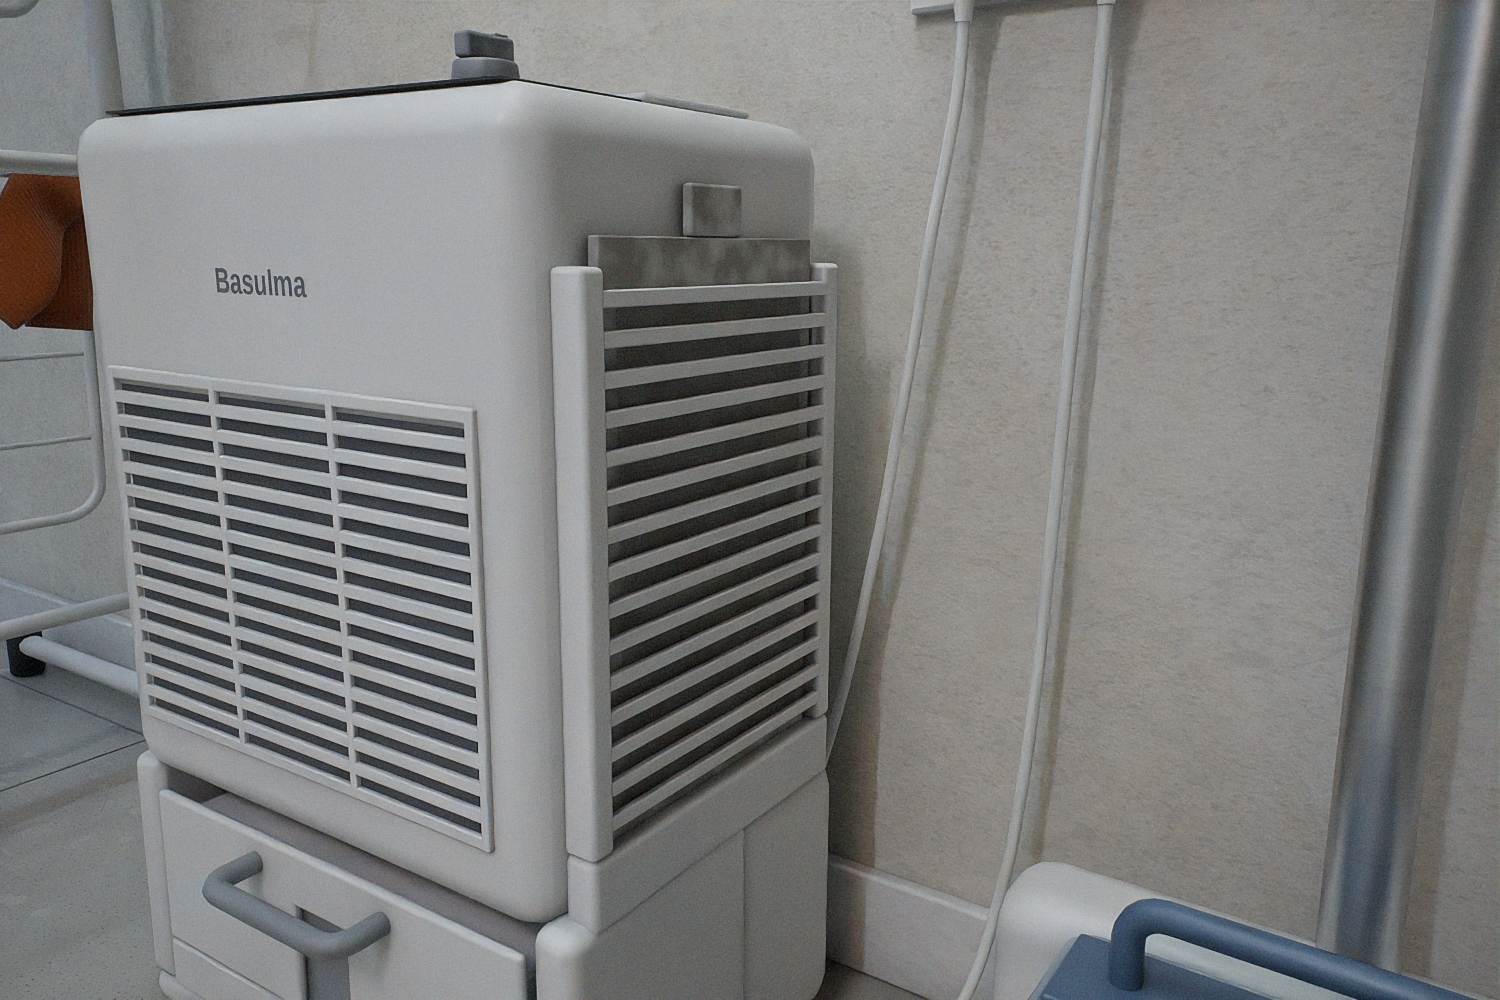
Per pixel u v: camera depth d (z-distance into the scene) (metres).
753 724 0.596
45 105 1.132
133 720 1.131
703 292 0.502
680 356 0.504
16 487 1.307
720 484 0.543
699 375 0.508
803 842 0.643
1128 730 0.626
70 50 1.091
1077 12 0.578
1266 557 0.571
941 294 0.643
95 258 0.597
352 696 0.534
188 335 0.563
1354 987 0.408
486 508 0.466
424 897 0.574
